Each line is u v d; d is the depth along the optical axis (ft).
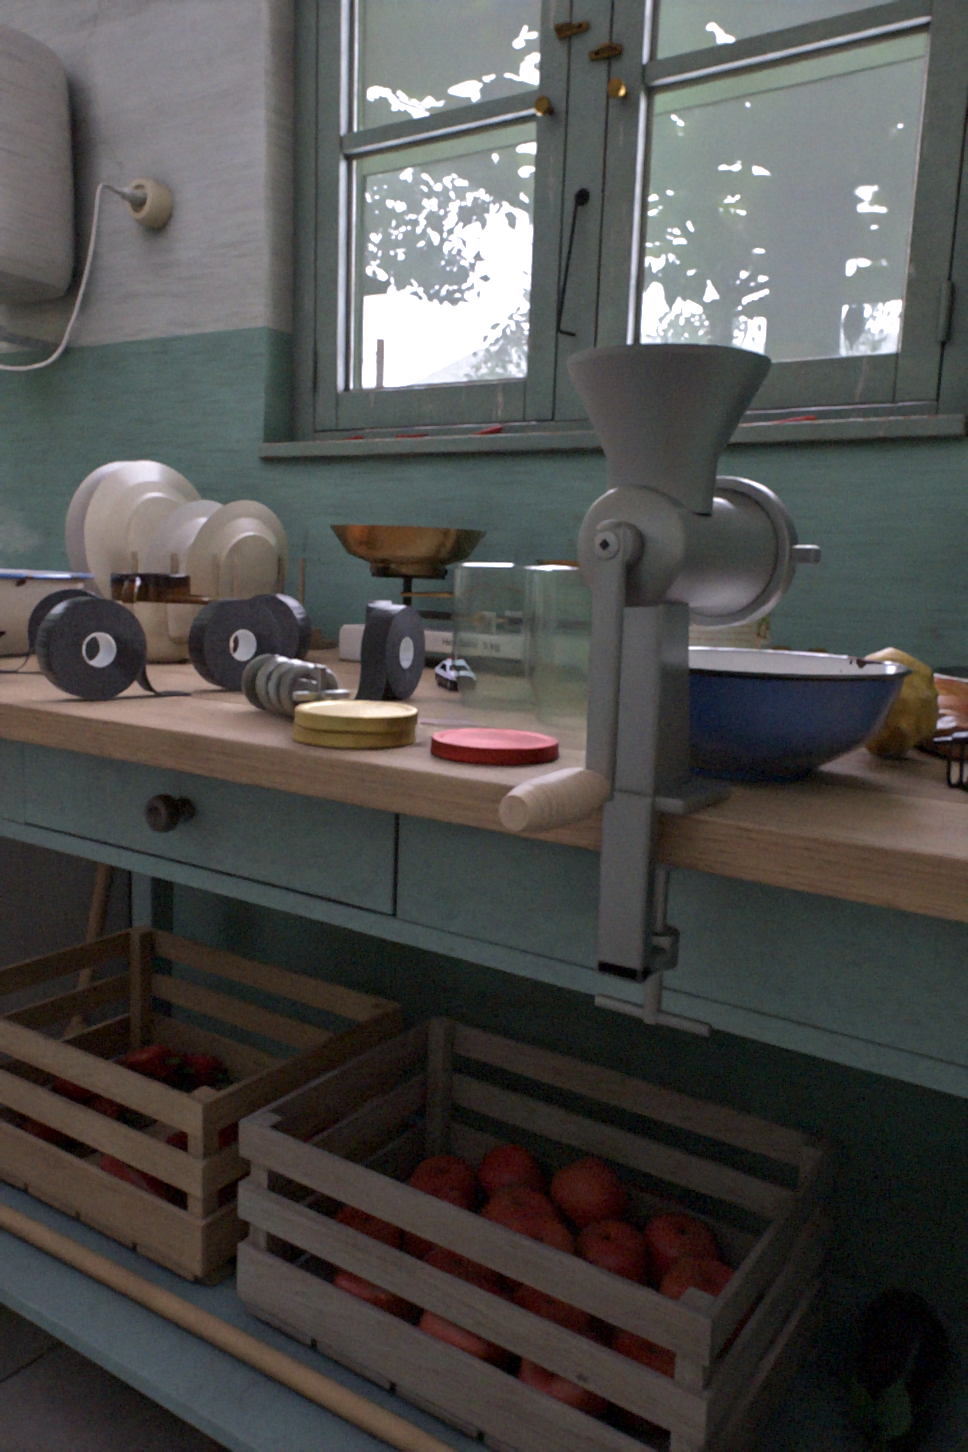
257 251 5.443
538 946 2.436
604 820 1.923
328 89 5.355
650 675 1.869
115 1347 3.452
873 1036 2.049
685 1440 2.761
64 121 5.859
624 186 4.576
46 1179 4.120
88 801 3.245
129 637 3.091
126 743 2.697
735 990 2.190
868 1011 2.049
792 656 2.568
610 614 1.753
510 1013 5.056
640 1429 3.090
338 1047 4.151
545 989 4.938
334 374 5.508
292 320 5.625
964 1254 4.052
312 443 5.313
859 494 3.987
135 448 6.067
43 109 5.719
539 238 4.812
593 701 1.785
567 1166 3.884
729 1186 3.729
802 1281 3.302
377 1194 3.215
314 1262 3.788
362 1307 3.293
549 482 4.676
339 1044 4.154
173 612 4.115
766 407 4.341
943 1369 3.307
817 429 4.001
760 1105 4.428
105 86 5.908
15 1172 4.226
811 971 2.101
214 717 2.825
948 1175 4.054
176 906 6.254
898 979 2.014
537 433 4.637
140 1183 3.893
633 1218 3.947
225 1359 3.413
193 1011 6.259
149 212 5.670
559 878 2.389
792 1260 3.251
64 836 3.334
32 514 6.617
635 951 1.914
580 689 3.804
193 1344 3.473
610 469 1.849
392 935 2.664
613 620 1.751
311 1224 3.377
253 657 3.411
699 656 2.606
